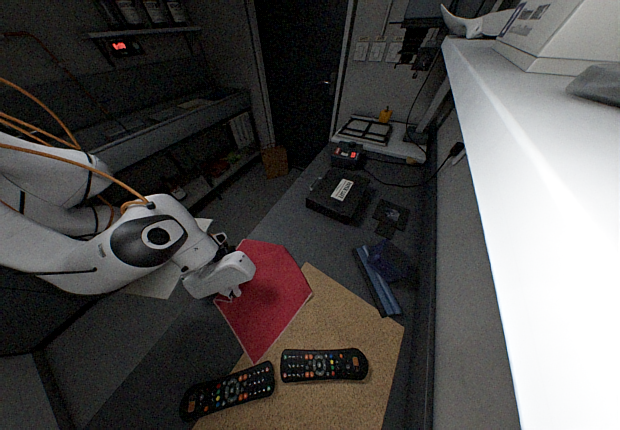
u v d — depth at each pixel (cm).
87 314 113.4
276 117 173.2
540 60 9.8
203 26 134.8
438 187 58.5
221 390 30.5
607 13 7.8
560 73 9.7
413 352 33.7
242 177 210.2
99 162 35.9
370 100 114.1
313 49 113.6
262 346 35.9
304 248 51.6
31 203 29.1
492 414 18.8
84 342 102.9
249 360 34.6
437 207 53.1
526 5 14.6
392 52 90.5
